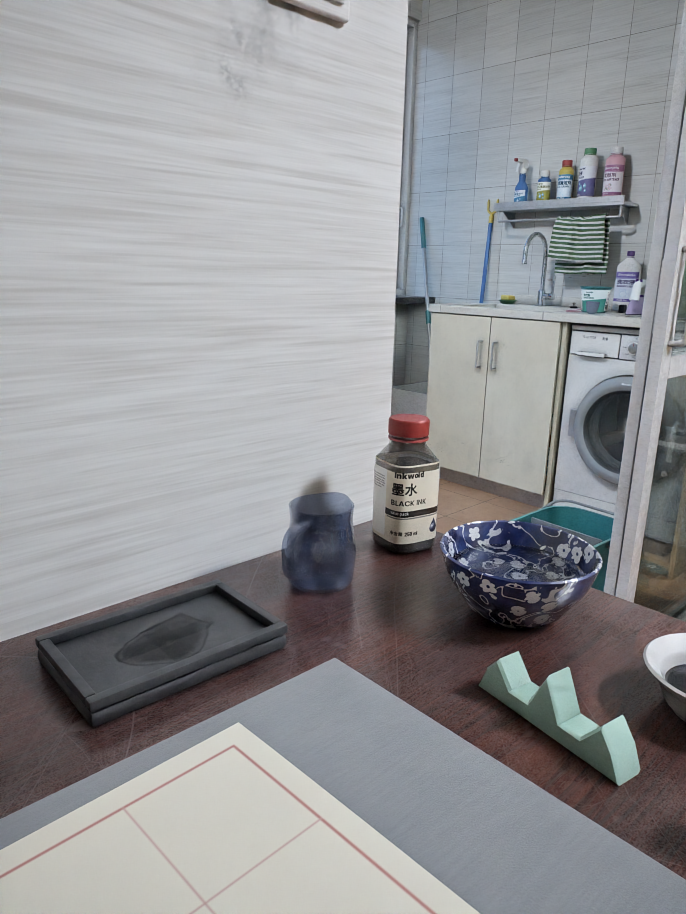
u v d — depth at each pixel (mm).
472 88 3654
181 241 559
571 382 2884
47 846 325
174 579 623
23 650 495
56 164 480
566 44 3249
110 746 398
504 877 315
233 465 643
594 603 589
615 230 3226
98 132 495
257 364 638
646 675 484
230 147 572
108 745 399
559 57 3284
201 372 598
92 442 541
